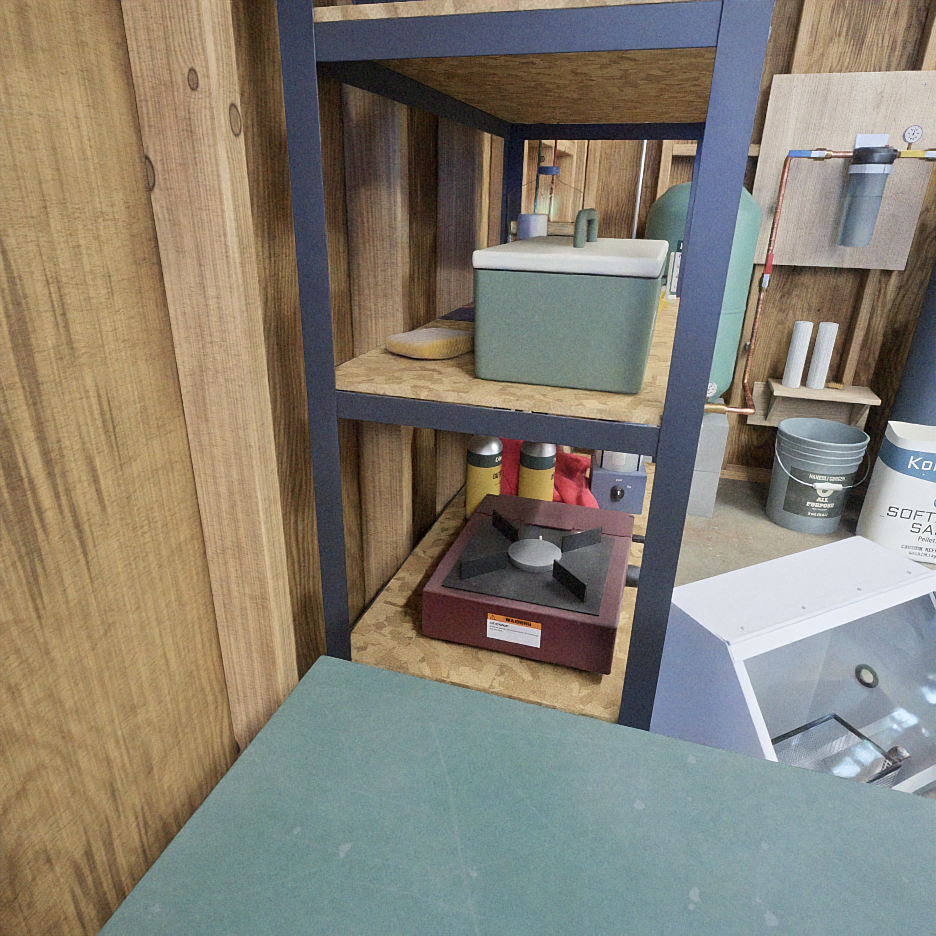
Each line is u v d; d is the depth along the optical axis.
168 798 0.769
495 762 0.324
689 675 1.037
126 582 0.659
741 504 2.653
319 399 0.760
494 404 0.704
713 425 2.398
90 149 0.553
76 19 0.524
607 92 0.981
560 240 0.900
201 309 0.646
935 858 0.282
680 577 2.129
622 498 1.329
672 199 2.231
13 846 0.573
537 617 0.865
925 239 2.433
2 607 0.532
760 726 0.928
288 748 0.330
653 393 0.725
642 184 2.649
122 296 0.606
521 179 1.462
